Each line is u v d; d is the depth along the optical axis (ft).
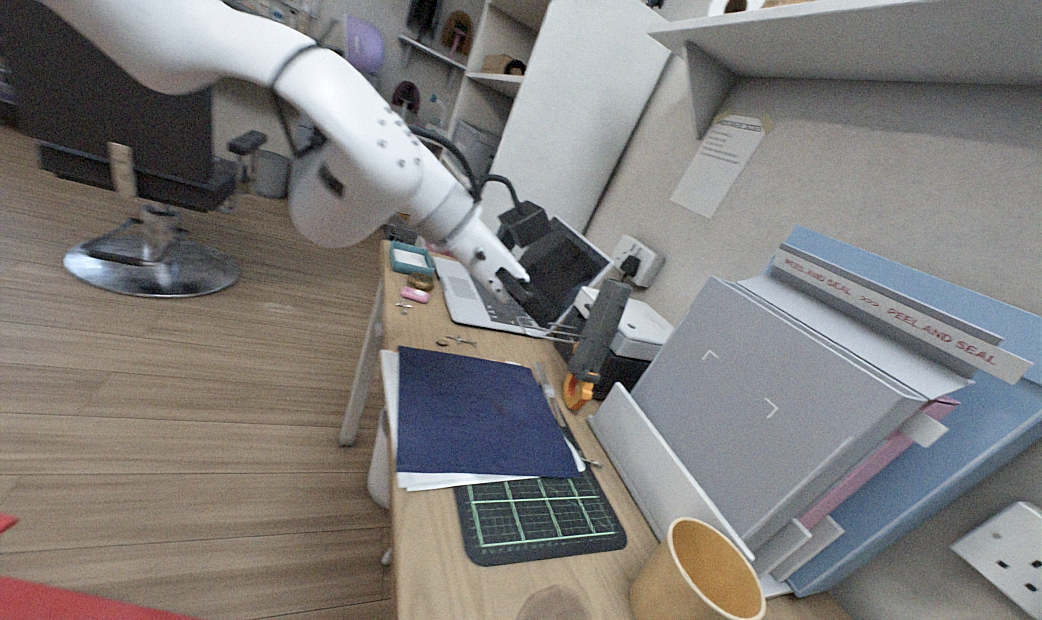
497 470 1.593
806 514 1.425
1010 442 1.192
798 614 1.583
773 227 2.347
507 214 1.575
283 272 6.713
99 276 4.872
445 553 1.239
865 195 1.958
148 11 0.795
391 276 2.773
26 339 3.864
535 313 1.614
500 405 1.965
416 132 1.113
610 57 3.249
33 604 2.381
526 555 1.333
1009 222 1.519
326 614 2.925
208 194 4.725
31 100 3.692
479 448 1.658
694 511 1.497
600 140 3.617
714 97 2.806
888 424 1.155
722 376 1.559
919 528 1.588
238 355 4.743
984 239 1.570
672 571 1.181
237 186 5.012
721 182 2.730
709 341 1.639
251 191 5.756
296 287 6.477
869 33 1.656
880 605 1.649
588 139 3.577
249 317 5.402
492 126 5.635
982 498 1.457
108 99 3.809
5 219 5.190
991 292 1.528
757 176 2.499
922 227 1.744
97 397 3.647
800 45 1.994
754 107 2.607
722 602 1.292
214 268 5.883
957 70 1.638
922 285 1.419
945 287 1.365
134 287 4.950
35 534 2.681
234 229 7.324
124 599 2.579
